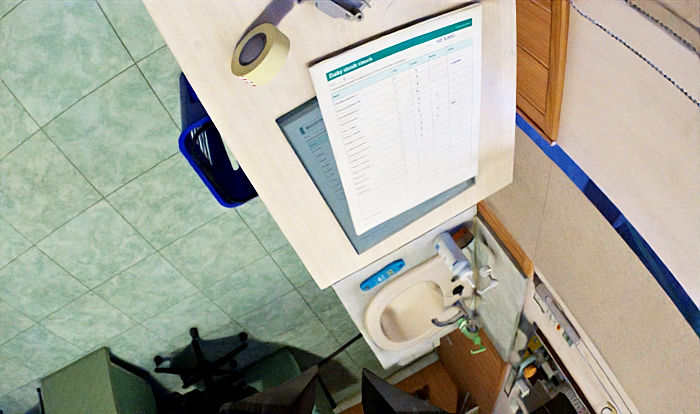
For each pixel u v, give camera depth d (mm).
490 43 539
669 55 395
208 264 2126
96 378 2102
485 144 681
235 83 436
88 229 1663
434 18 471
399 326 1730
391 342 1632
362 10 428
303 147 529
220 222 1971
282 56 381
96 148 1447
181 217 1851
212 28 385
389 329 1683
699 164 422
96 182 1539
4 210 1400
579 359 1038
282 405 172
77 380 2118
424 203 712
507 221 1053
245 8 385
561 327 1011
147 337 2320
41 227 1539
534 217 896
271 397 181
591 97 578
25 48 1082
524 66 692
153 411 2342
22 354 1961
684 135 429
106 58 1250
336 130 527
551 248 883
